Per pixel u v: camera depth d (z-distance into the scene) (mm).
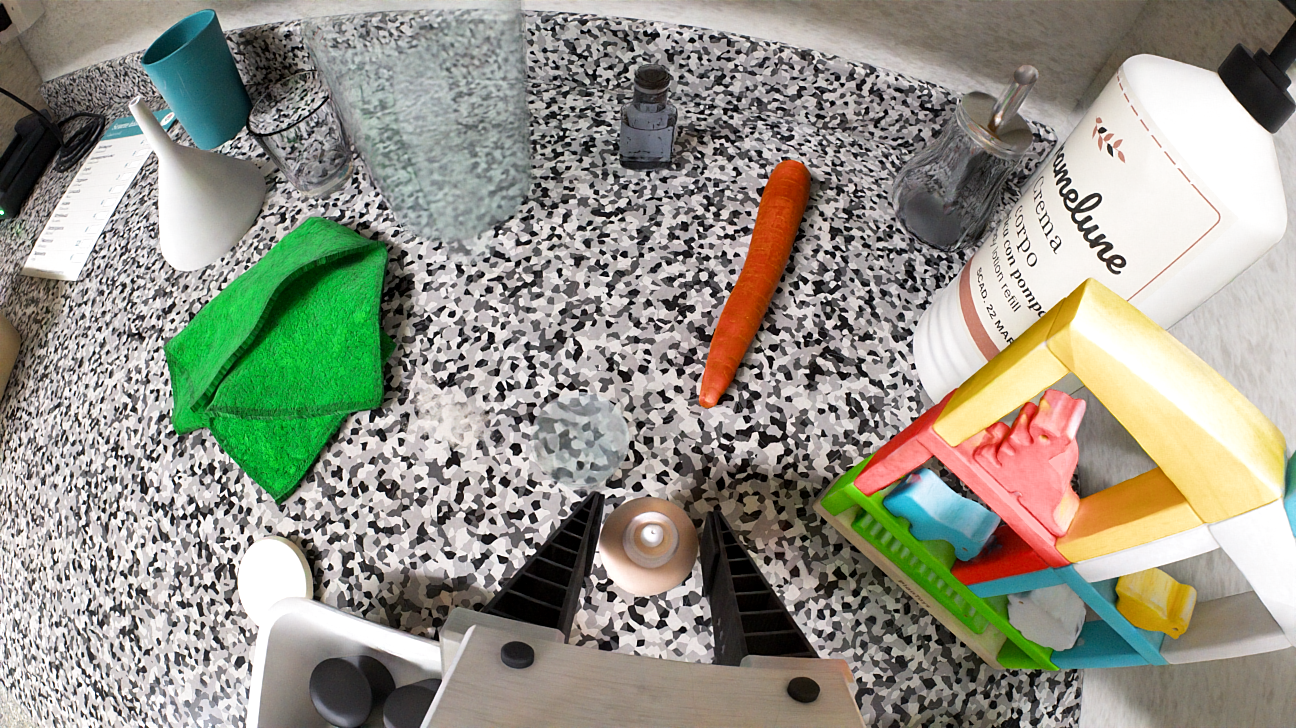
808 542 253
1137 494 119
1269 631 85
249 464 220
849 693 89
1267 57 92
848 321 312
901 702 220
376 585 218
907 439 175
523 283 298
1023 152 266
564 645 91
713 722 78
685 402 279
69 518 184
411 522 234
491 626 105
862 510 249
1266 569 79
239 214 283
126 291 259
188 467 221
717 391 269
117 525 194
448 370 270
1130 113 134
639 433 269
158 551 196
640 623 228
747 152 364
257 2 300
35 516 174
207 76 273
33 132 267
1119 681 206
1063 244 179
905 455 177
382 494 237
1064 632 168
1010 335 222
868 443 280
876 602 243
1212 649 106
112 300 254
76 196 289
